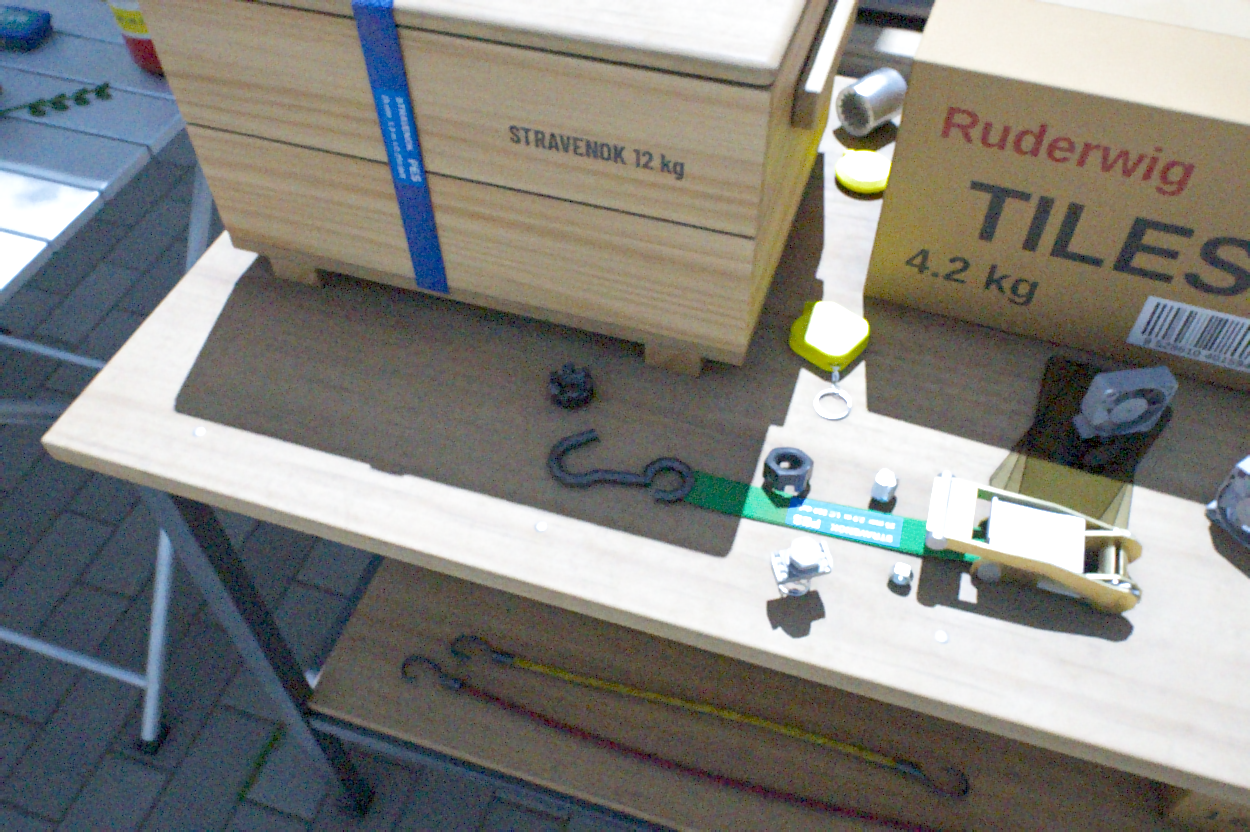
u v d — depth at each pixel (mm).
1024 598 620
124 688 1402
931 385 729
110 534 1561
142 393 729
